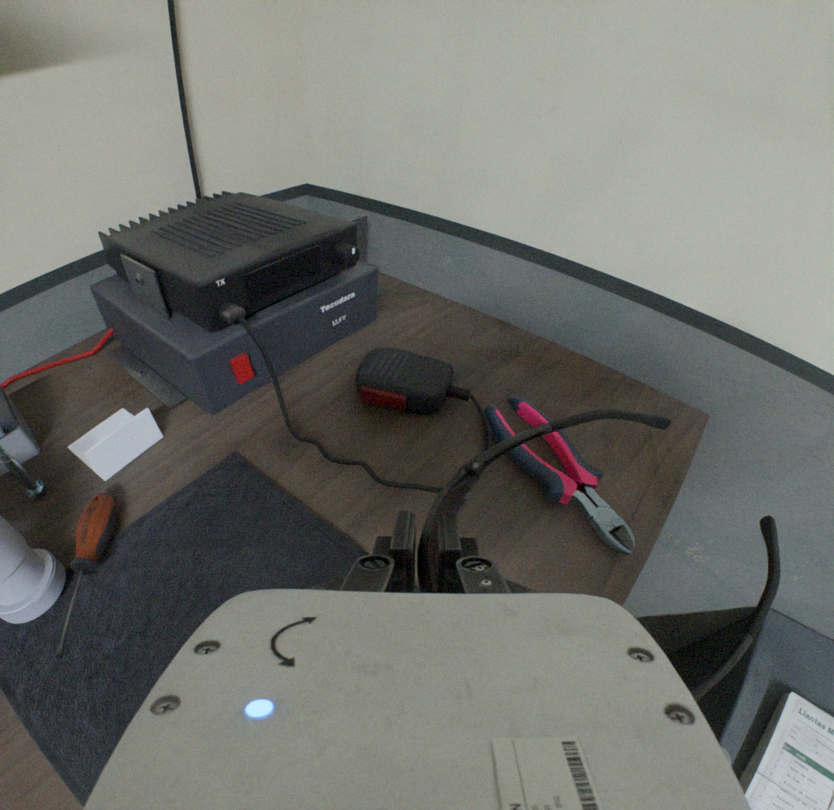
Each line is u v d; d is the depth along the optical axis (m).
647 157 0.347
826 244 0.294
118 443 0.331
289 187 0.594
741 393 0.424
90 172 0.377
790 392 0.387
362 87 0.461
